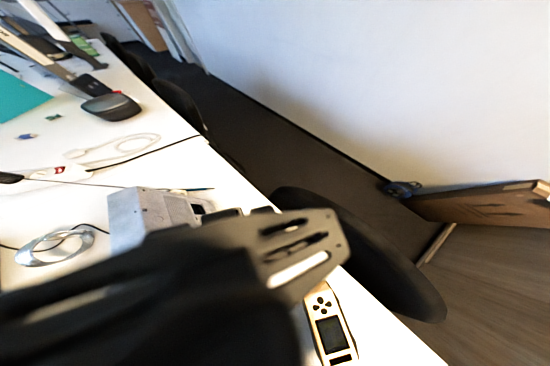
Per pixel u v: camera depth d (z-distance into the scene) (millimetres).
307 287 59
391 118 775
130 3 2031
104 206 314
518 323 431
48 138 446
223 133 1493
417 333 547
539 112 445
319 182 1160
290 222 81
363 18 575
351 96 848
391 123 794
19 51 450
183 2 1383
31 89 530
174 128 479
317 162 1280
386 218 997
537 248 575
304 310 203
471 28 426
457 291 590
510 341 412
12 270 247
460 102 550
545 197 494
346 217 244
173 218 170
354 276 311
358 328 211
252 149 1365
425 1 449
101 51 972
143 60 651
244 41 1165
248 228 57
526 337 403
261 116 1670
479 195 640
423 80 580
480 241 734
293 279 58
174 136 456
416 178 932
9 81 487
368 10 550
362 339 204
